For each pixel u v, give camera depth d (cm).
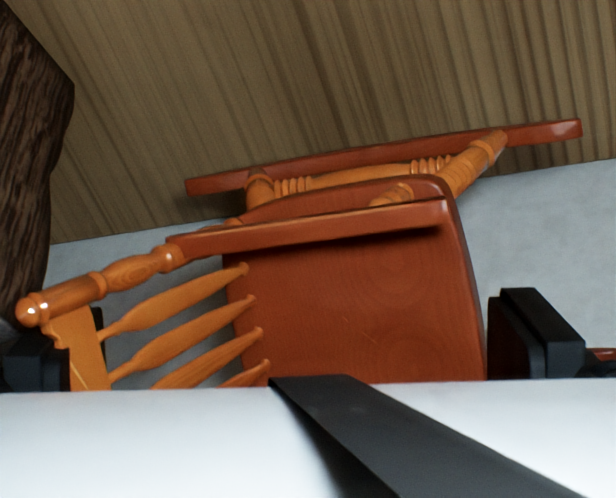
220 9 25.1
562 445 9.3
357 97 26.8
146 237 30.3
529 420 10.1
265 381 20.7
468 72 26.1
